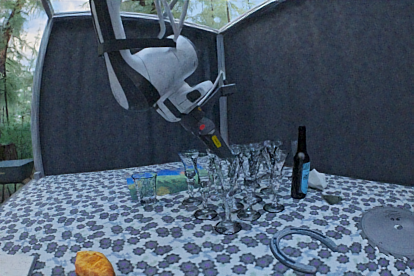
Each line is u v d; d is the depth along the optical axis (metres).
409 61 0.269
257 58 0.967
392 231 0.173
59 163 0.719
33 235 0.206
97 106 0.835
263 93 0.961
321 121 0.689
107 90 0.866
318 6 0.555
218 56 1.222
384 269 0.108
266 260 0.235
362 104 0.499
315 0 0.555
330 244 0.222
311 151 0.732
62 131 0.732
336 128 0.614
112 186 0.621
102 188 0.589
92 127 0.837
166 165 1.017
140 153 0.997
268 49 0.893
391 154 0.400
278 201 0.468
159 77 0.258
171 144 1.100
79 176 0.719
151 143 1.038
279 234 0.296
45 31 0.540
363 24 0.400
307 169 0.448
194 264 0.240
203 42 1.186
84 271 0.142
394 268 0.095
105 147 0.880
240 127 1.175
